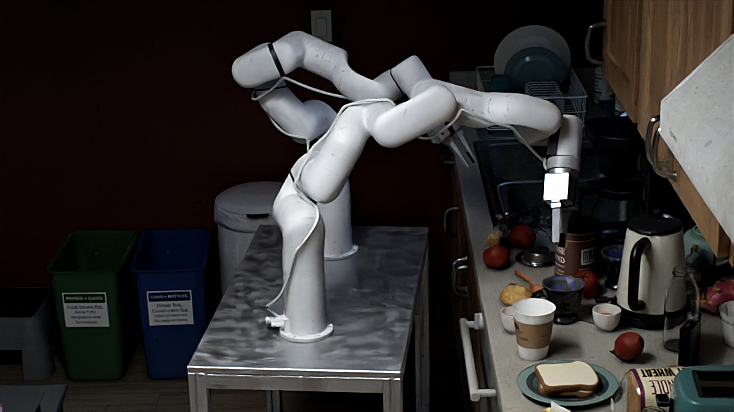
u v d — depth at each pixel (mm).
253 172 5177
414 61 3471
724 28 2181
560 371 2862
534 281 3394
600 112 4724
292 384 3153
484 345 3645
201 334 4951
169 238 5217
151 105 5093
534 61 4690
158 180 5189
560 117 3200
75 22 4992
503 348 3053
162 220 5241
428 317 4004
